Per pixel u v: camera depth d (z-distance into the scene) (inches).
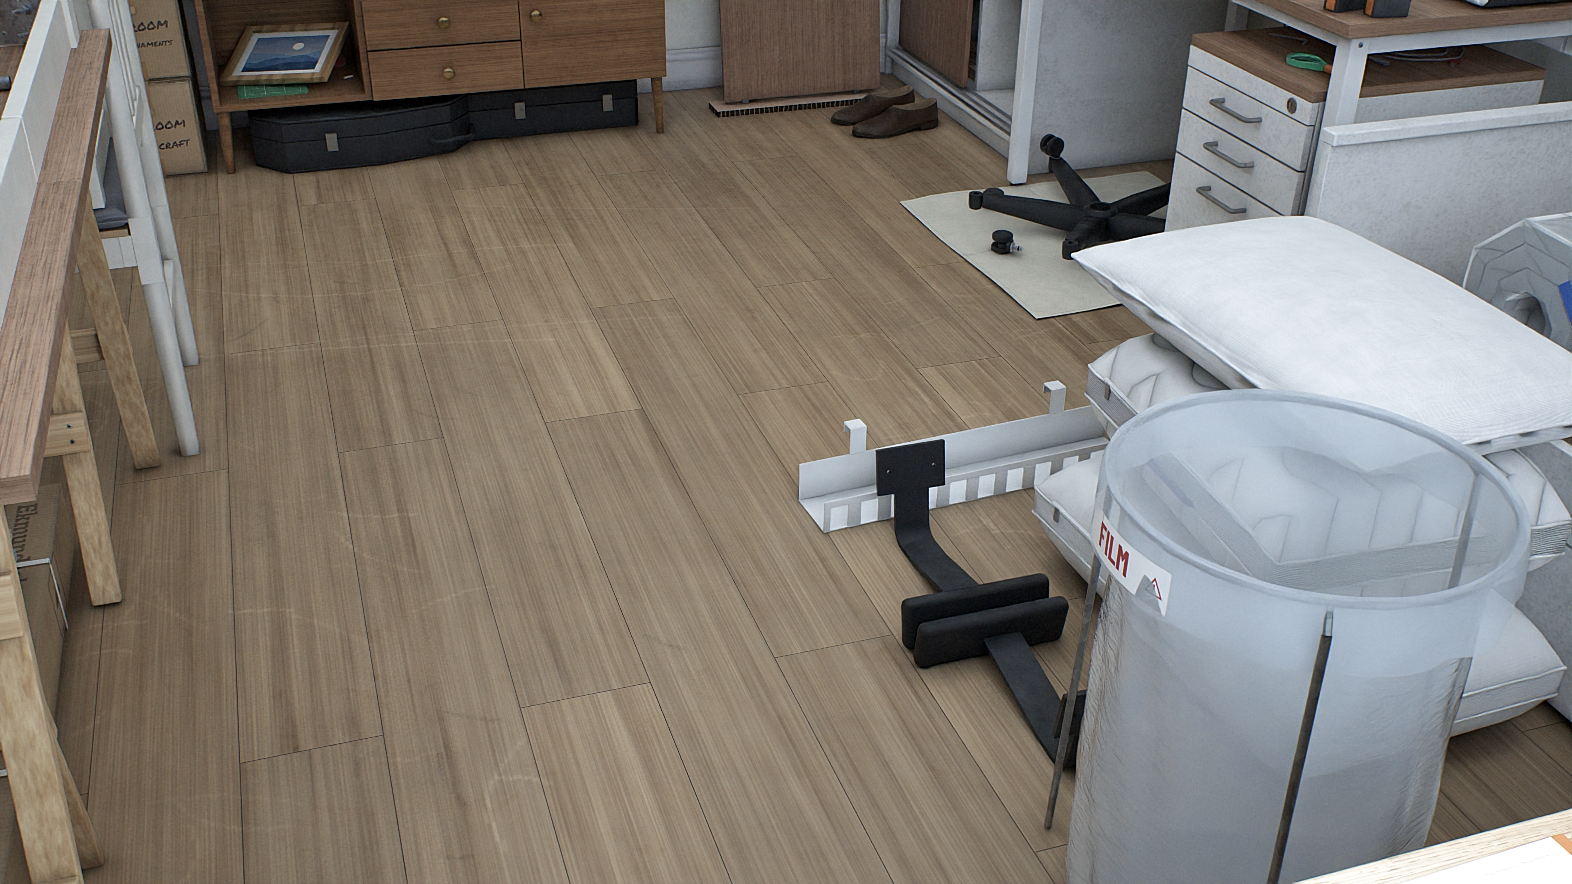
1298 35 121.85
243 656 89.26
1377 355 72.47
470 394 117.66
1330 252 82.63
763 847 76.45
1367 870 35.99
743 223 148.86
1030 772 81.44
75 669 88.04
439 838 76.73
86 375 119.65
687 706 85.82
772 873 74.93
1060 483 94.66
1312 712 55.03
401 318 129.31
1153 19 157.68
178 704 85.46
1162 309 81.74
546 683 87.43
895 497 99.33
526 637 91.15
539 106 169.57
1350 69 106.26
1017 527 102.23
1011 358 124.09
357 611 93.21
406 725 84.14
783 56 178.31
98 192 98.53
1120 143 163.58
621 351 124.38
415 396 117.27
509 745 82.82
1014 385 120.00
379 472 107.44
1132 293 84.02
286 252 141.33
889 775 81.11
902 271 139.16
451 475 107.20
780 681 87.83
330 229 146.30
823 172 161.64
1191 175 124.91
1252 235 85.08
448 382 119.33
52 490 95.64
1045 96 157.96
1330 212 98.74
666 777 80.78
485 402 116.56
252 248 142.05
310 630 91.50
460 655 89.58
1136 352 87.82
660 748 82.75
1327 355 72.96
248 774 80.60
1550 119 100.28
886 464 98.35
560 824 77.68
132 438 105.21
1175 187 127.44
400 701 85.90
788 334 127.49
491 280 136.36
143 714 84.69
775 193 156.07
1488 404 70.69
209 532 100.58
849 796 79.69
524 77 162.92
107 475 106.67
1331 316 75.53
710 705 85.91
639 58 165.91
